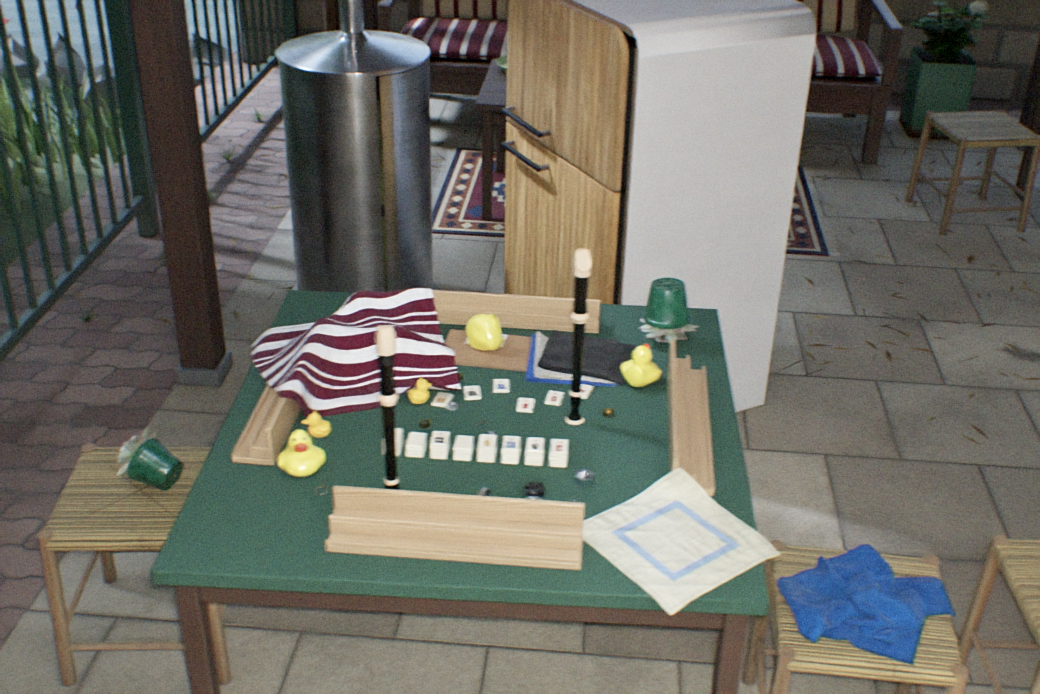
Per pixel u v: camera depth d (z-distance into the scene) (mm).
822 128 5414
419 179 3551
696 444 2046
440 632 2562
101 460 2460
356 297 2369
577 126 2870
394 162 3448
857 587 2116
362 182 3440
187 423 3228
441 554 1781
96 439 3153
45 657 2470
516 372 2261
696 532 1856
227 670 2407
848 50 5050
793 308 3892
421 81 3428
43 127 3418
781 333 3745
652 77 2694
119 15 3853
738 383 3289
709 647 2543
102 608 2600
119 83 3966
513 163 3220
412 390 2154
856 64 4934
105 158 3843
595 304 2367
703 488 1938
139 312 3760
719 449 2056
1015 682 2477
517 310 2388
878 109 4914
